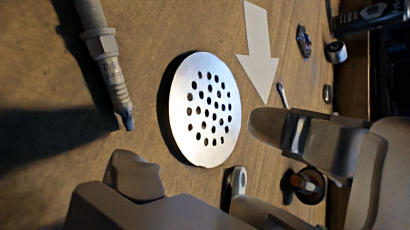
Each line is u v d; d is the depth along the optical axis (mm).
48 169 128
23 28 125
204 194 224
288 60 425
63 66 137
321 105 581
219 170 245
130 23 173
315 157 103
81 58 145
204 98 221
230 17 281
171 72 201
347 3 866
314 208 479
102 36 139
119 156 81
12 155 119
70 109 138
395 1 629
